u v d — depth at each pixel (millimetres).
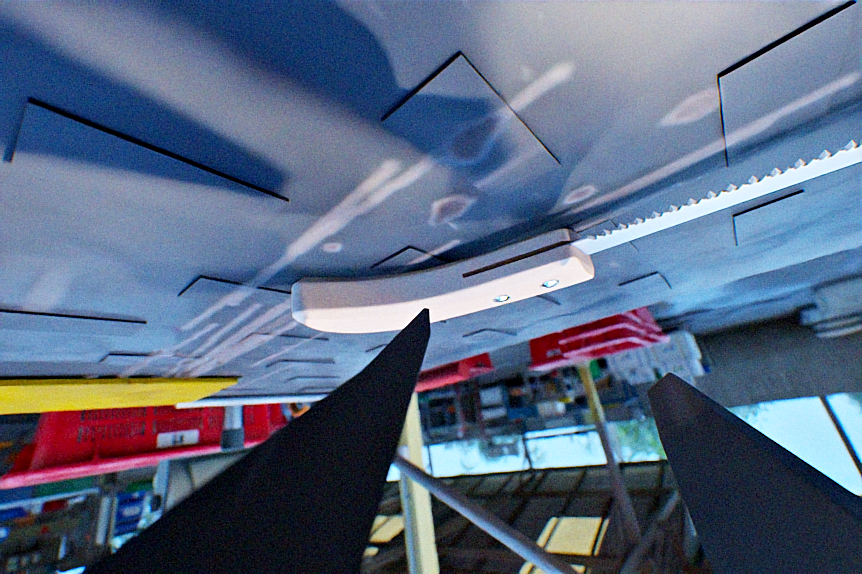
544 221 142
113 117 74
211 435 1104
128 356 214
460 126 89
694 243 188
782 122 107
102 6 57
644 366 5034
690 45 79
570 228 151
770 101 98
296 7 61
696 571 4009
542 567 300
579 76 82
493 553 4556
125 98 71
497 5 65
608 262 191
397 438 52
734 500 86
